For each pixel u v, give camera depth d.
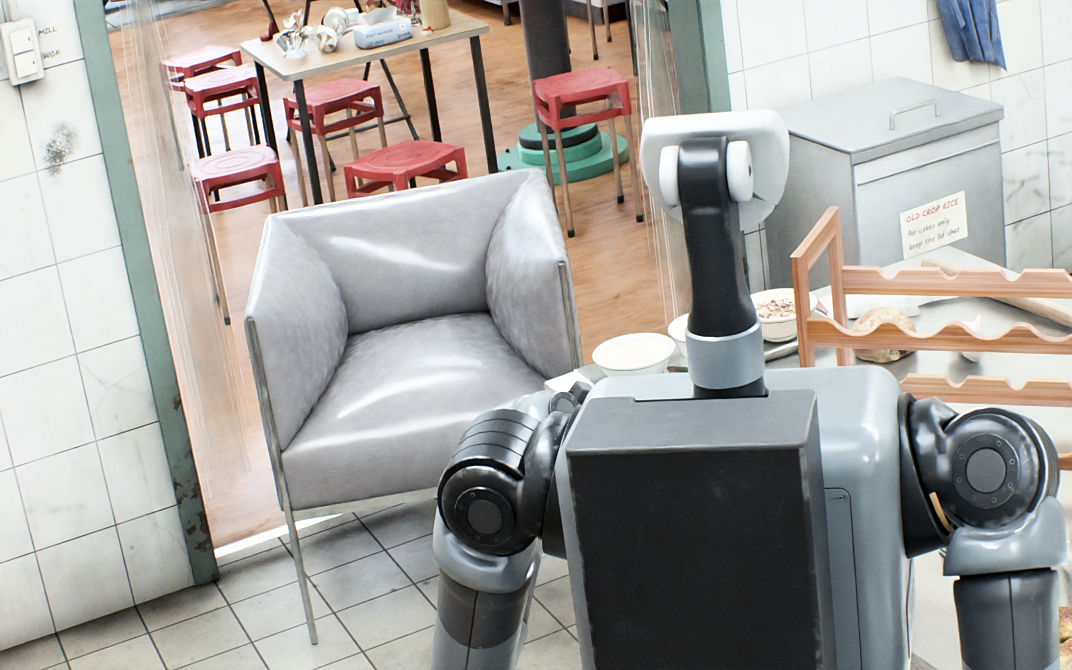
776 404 1.311
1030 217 4.983
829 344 2.241
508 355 3.861
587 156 6.810
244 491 4.610
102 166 3.828
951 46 4.685
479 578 1.570
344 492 3.715
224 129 7.918
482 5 10.277
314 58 5.720
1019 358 2.551
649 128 1.435
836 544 1.395
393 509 4.380
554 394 1.934
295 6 11.280
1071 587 1.958
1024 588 1.389
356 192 5.554
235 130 8.370
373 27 5.702
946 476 1.413
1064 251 5.071
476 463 1.533
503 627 1.628
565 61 6.768
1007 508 1.392
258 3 11.632
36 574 3.987
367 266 4.110
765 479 1.265
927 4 4.652
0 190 3.744
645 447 1.282
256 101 7.071
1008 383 2.344
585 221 6.247
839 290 2.388
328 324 3.879
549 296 3.633
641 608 1.329
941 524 1.451
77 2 3.703
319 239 4.141
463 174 5.545
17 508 3.930
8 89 3.698
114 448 3.996
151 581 4.113
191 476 4.079
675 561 1.307
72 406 3.930
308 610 3.797
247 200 5.721
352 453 3.691
